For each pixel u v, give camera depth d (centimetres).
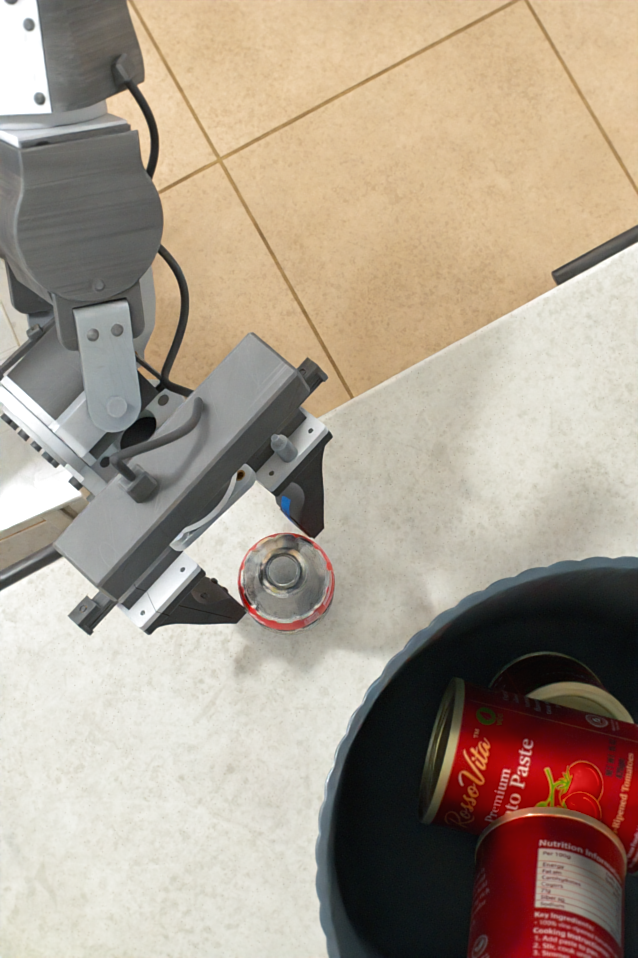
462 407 114.3
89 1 82.5
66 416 85.7
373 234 208.9
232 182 209.6
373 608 112.9
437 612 112.9
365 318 207.8
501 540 113.4
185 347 207.5
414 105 210.6
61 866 111.2
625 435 114.1
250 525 113.5
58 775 111.8
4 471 158.4
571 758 93.4
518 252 208.7
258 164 209.8
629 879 110.7
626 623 103.5
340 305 208.0
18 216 81.4
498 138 210.1
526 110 210.5
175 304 208.0
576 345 114.7
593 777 93.2
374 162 209.8
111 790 111.7
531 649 111.0
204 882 111.1
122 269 83.8
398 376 114.6
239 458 83.4
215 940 110.7
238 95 210.7
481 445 114.0
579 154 209.9
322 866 80.7
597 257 127.4
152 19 211.7
